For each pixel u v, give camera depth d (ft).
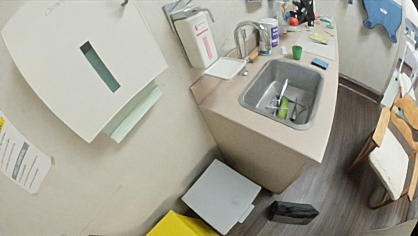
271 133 1.564
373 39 2.144
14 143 0.484
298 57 2.165
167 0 1.248
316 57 2.132
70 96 0.688
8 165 0.383
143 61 1.015
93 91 0.810
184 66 1.822
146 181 2.058
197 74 2.043
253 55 2.465
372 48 2.405
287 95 2.390
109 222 1.690
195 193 2.391
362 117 3.447
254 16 2.507
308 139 1.355
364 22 1.965
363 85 3.625
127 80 0.980
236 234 3.005
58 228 0.911
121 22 0.758
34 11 0.237
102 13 0.629
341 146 3.341
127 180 1.771
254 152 2.152
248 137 1.924
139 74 1.035
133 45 0.902
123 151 1.596
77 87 0.710
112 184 1.593
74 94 0.708
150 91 1.409
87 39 0.640
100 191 1.465
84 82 0.738
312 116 1.486
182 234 1.943
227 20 2.025
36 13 0.259
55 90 0.588
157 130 1.892
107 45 0.763
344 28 3.003
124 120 1.290
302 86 2.304
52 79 0.549
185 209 3.465
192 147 2.614
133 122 1.365
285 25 2.678
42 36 0.380
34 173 0.701
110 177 1.544
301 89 2.357
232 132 2.163
